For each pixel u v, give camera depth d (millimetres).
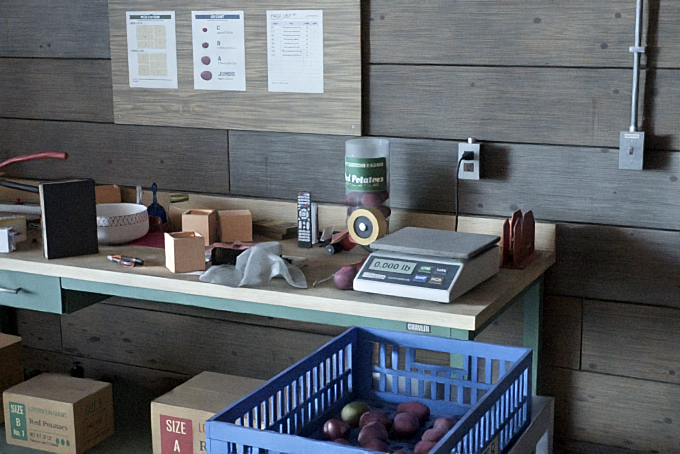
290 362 3953
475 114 3457
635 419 3413
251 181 3878
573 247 3396
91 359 4382
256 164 3855
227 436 1796
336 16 3586
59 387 3722
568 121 3328
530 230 3314
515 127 3406
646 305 3333
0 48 4280
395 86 3561
